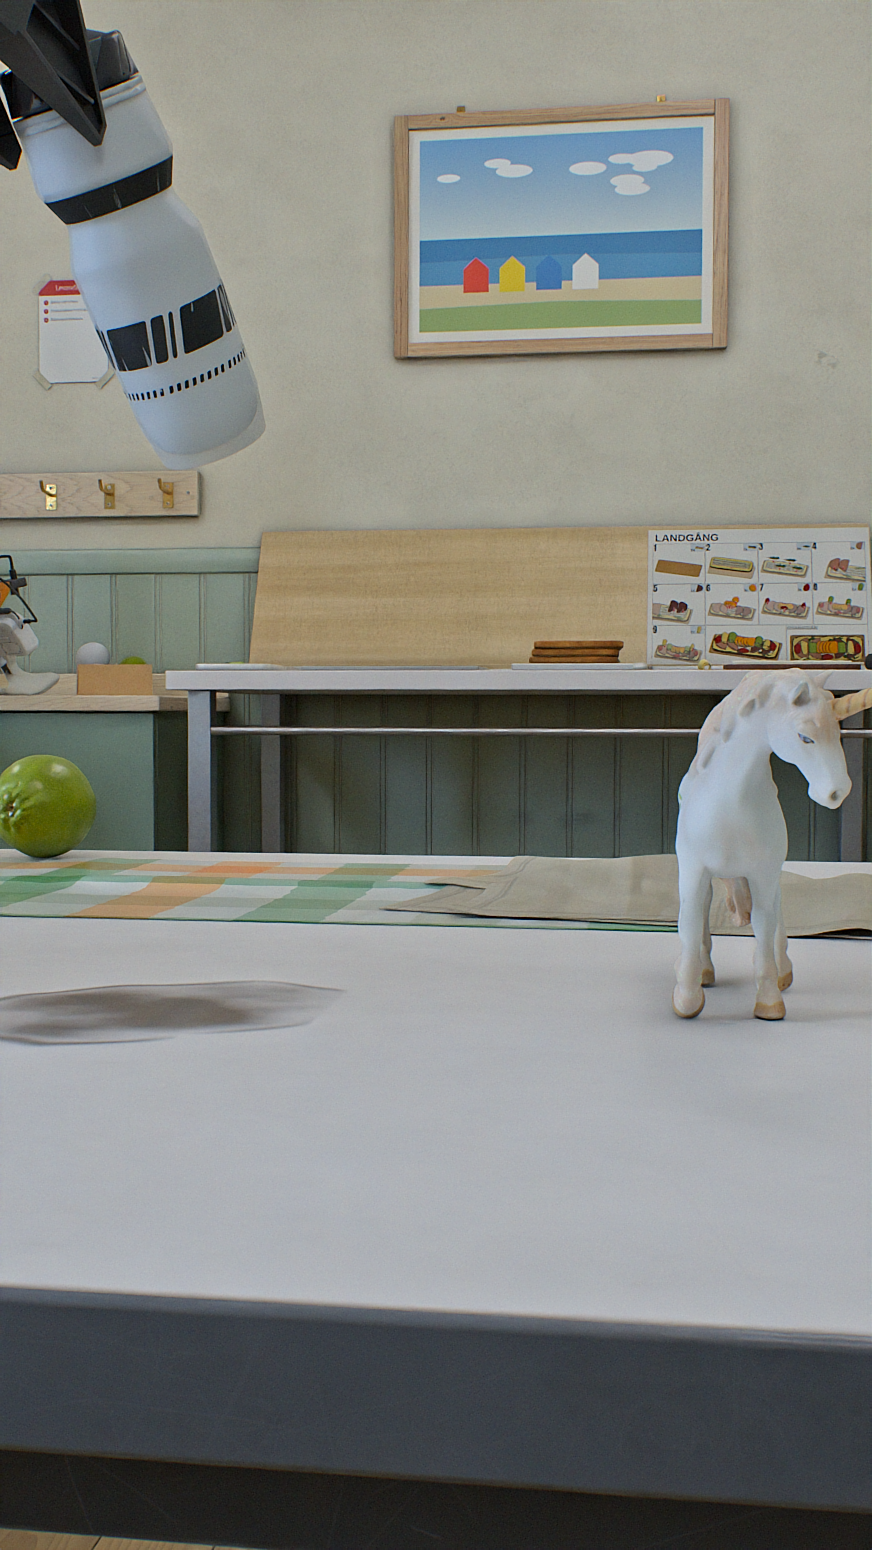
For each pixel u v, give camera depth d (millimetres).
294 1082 379
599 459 3139
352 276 3196
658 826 3149
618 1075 387
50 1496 275
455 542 3160
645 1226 273
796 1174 304
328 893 768
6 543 3326
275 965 554
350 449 3211
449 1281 246
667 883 757
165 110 3238
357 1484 267
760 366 3087
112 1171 305
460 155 3143
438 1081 380
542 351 3125
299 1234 268
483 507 3177
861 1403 224
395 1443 234
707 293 3084
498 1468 232
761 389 3088
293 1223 274
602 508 3142
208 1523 271
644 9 3091
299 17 3191
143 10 3237
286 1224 273
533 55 3126
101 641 3302
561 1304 237
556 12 3116
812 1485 226
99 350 3276
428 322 3166
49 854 943
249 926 656
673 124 3081
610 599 3072
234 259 3230
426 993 500
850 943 612
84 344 3280
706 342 3078
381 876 851
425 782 3214
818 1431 225
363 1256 257
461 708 3197
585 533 3127
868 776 3086
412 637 3102
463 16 3143
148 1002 480
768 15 3058
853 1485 225
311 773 3248
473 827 3206
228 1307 238
